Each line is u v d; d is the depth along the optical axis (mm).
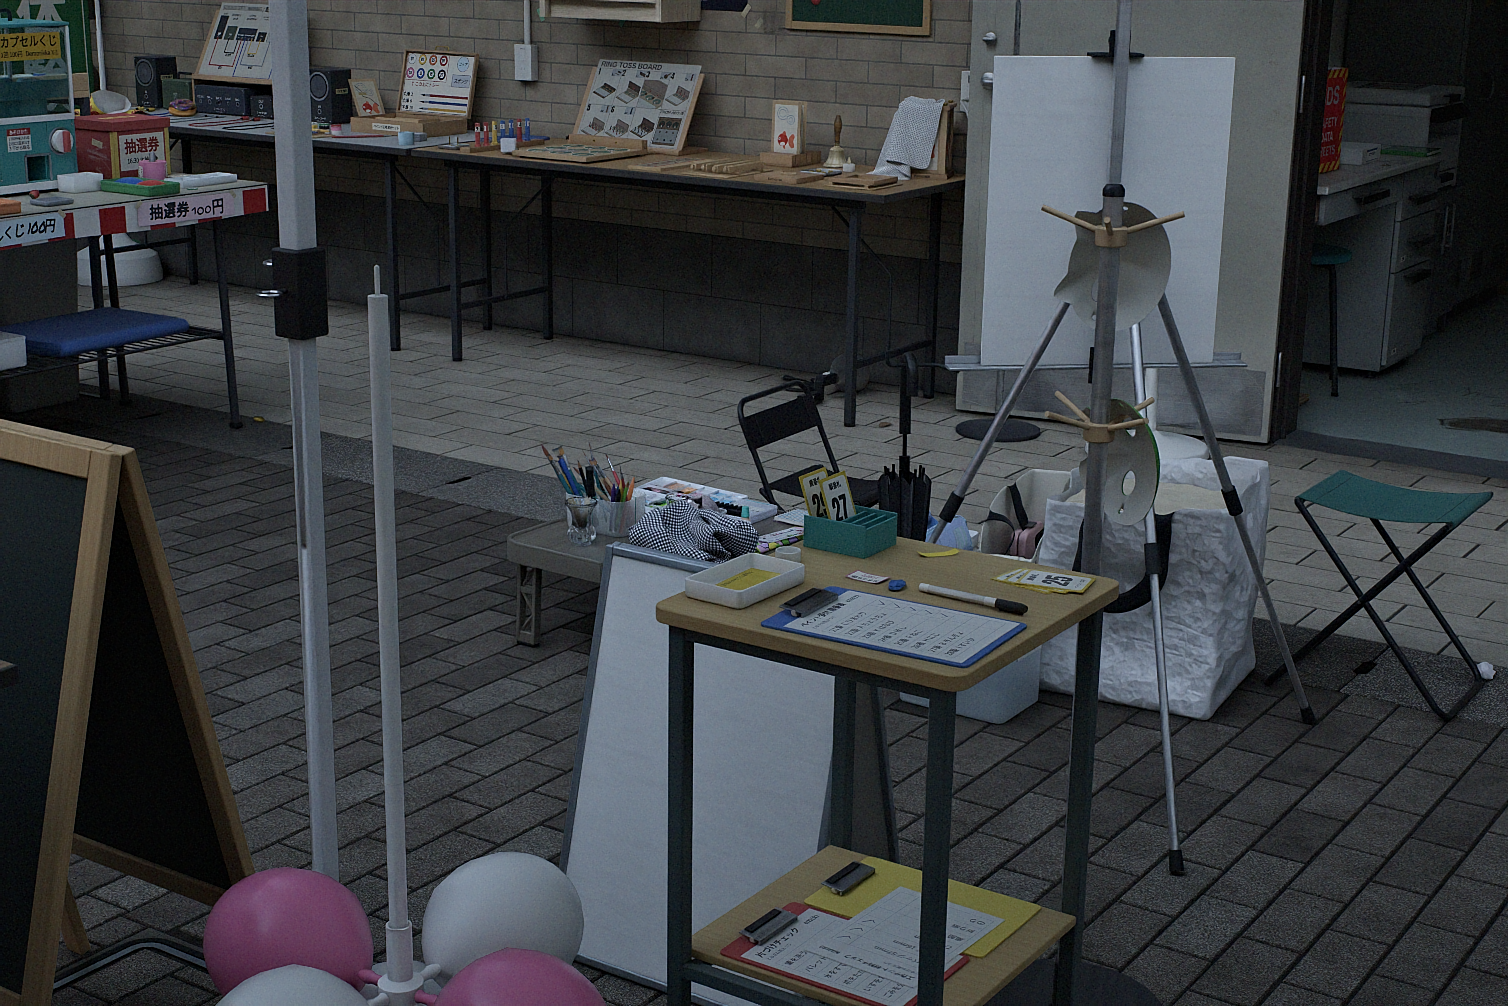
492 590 4674
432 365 6973
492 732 3866
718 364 7057
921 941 2222
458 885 2284
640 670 2974
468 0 7415
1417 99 7200
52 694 2429
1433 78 7676
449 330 7556
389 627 2085
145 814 2748
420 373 6858
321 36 7845
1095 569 2724
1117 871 3341
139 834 2780
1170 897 3254
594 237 7329
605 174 6460
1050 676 4101
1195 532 3885
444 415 6294
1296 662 4283
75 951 3024
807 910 2526
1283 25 5757
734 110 6892
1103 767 3750
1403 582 4833
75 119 6008
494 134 6894
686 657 2324
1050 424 6291
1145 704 4018
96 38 8538
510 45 7354
